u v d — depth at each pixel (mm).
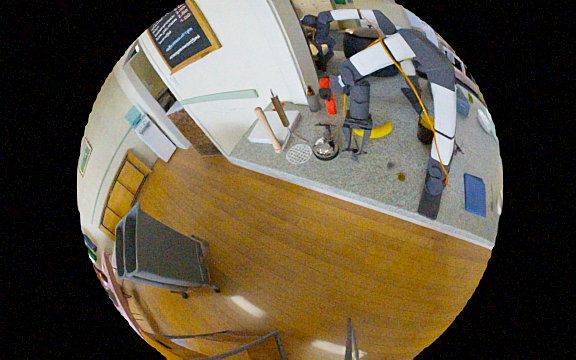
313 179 566
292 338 993
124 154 2160
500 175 251
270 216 1574
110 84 1121
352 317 973
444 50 1285
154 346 248
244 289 1305
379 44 233
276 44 506
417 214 412
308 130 674
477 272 584
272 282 1284
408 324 758
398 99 633
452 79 136
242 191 1794
